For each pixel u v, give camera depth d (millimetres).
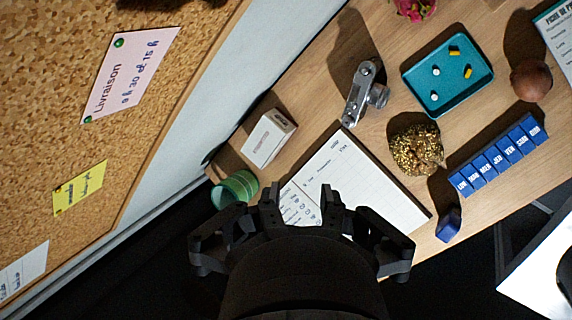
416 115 664
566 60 489
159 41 259
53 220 359
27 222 303
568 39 474
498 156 596
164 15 236
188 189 1000
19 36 141
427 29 588
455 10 552
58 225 384
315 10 548
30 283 451
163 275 2019
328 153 768
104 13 183
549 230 711
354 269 133
